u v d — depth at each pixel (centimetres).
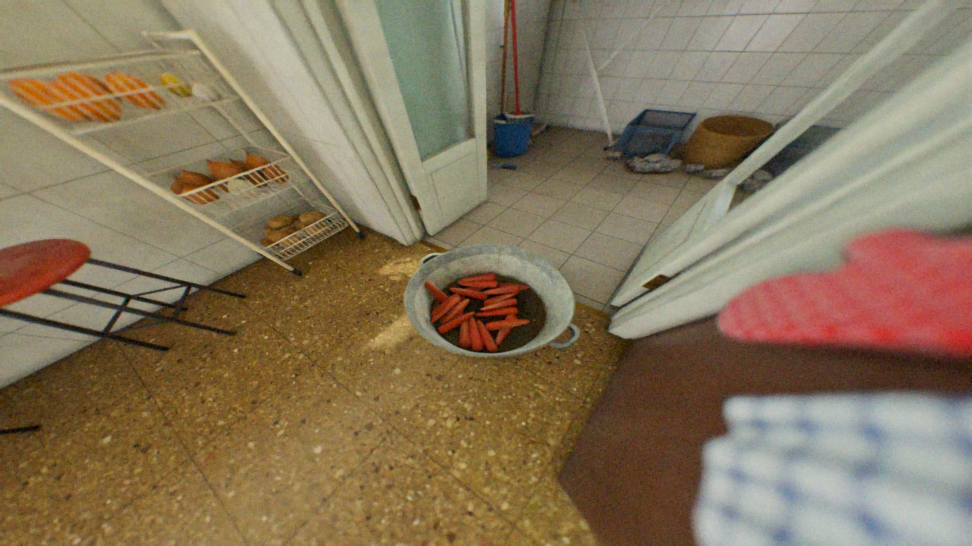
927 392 18.4
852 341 18.5
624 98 169.4
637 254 102.9
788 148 48.5
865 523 12.6
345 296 94.9
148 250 82.3
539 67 177.4
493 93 158.6
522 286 89.9
